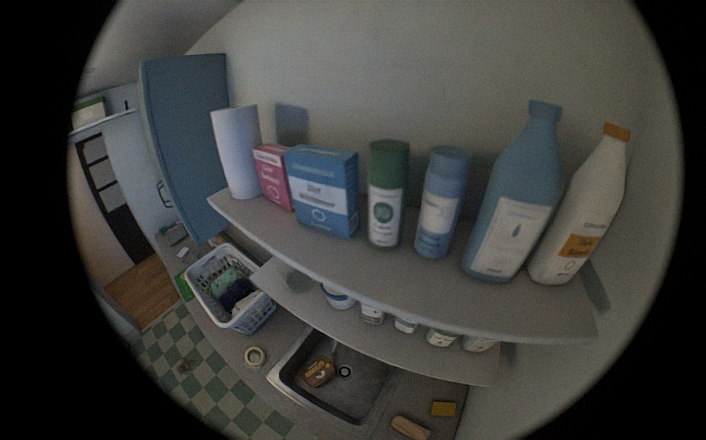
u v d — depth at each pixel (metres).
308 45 0.378
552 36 0.188
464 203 0.370
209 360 0.796
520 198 0.172
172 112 0.400
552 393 0.118
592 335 0.096
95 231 0.758
